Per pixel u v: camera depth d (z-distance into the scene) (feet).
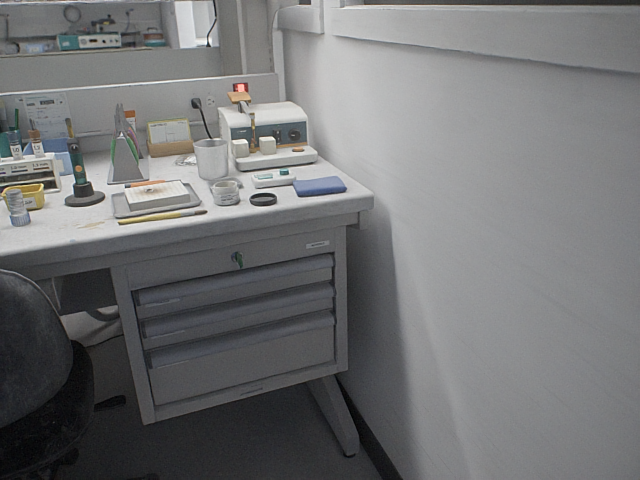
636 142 1.929
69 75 6.047
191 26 13.054
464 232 3.044
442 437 3.723
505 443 3.021
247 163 4.336
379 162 3.909
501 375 2.946
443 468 3.789
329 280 4.200
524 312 2.672
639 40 1.808
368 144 4.031
